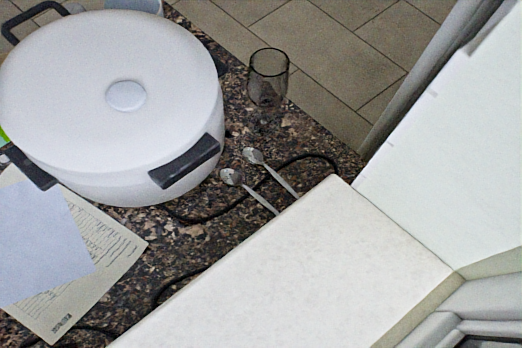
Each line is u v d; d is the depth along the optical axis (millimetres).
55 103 593
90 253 764
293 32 2012
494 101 291
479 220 411
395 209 522
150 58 620
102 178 621
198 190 807
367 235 541
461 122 328
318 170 826
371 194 538
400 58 1982
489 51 264
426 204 460
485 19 645
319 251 533
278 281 521
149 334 498
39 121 585
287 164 829
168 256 767
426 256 535
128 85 593
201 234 781
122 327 727
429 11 2071
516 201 352
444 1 2093
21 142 595
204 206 798
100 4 2033
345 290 519
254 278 521
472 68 283
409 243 540
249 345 497
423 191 444
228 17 2029
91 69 609
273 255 530
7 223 777
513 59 257
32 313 729
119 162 588
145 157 593
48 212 785
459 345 437
